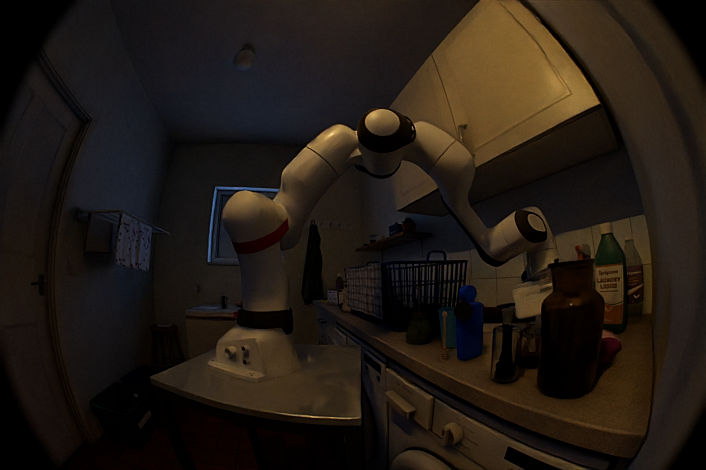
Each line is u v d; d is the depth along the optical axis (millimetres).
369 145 409
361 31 983
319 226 2314
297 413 261
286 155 2302
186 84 1109
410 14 835
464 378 322
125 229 839
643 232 295
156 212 1642
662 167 64
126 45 477
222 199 2103
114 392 641
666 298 98
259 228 386
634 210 326
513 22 363
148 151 1312
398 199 1129
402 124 389
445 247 1232
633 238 331
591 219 484
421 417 406
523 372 288
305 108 1725
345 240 2417
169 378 276
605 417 95
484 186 793
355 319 964
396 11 822
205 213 1900
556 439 132
